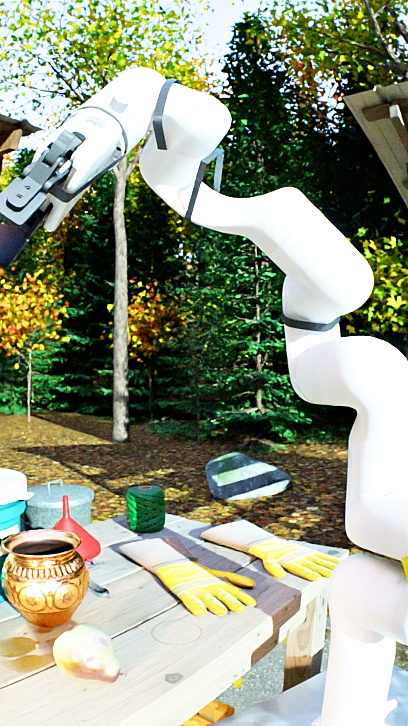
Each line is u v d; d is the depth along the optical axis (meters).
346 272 0.519
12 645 0.556
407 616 0.464
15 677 0.482
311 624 0.865
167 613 0.680
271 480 4.534
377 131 1.867
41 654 0.542
